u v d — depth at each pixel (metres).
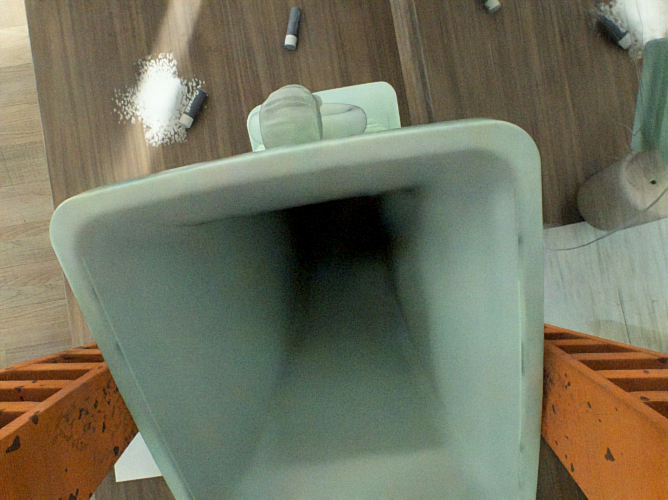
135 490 0.544
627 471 0.060
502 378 0.083
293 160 0.063
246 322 0.110
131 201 0.066
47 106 0.563
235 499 0.105
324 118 0.109
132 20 0.569
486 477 0.099
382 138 0.062
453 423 0.106
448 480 0.102
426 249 0.092
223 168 0.064
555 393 0.079
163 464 0.091
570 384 0.074
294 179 0.066
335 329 0.145
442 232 0.083
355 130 0.114
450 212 0.078
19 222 1.415
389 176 0.069
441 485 0.102
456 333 0.091
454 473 0.103
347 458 0.109
